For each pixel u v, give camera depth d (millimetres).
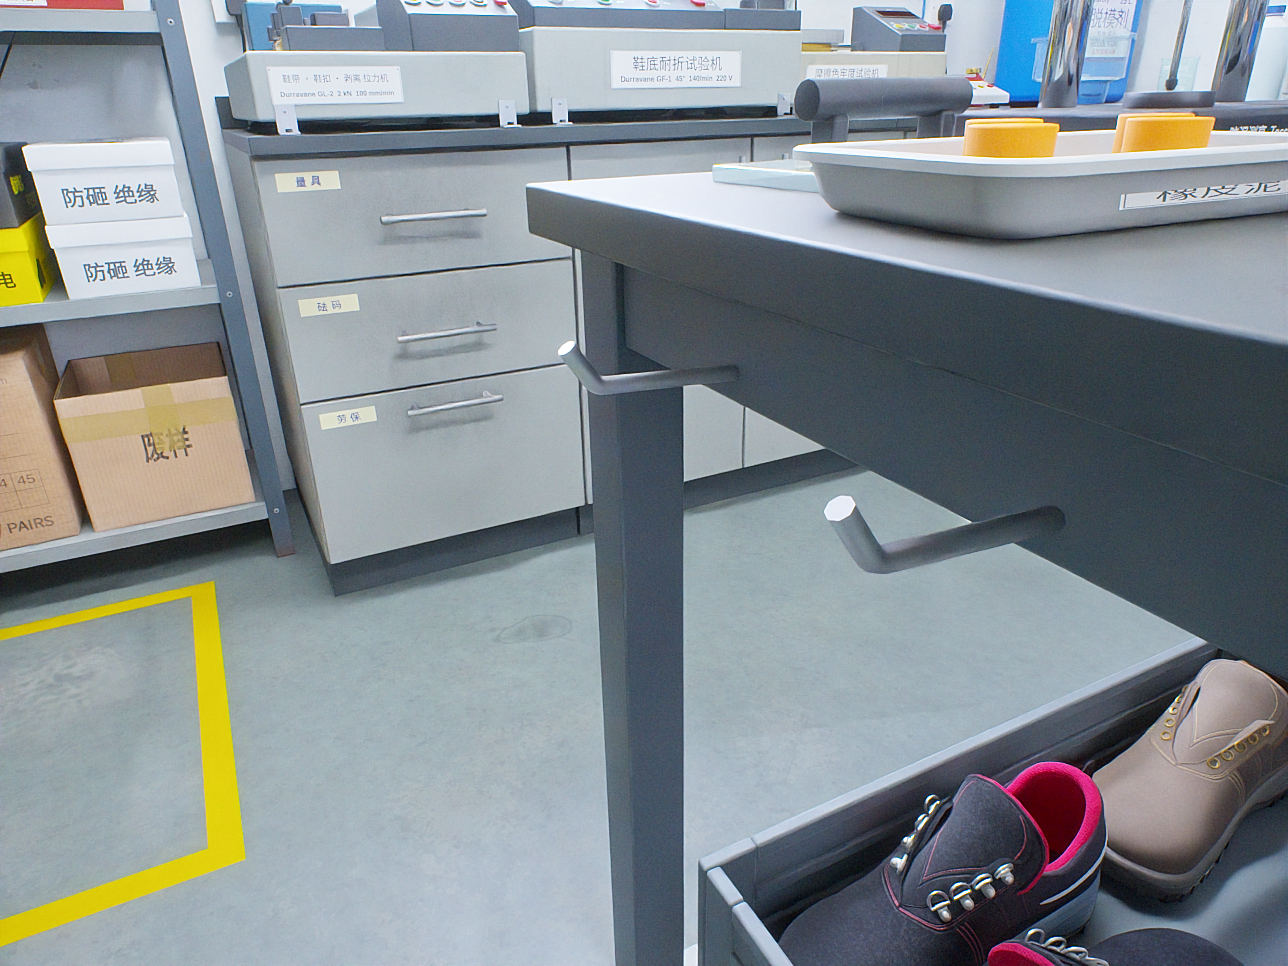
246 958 926
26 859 1055
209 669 1404
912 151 316
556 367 1590
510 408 1577
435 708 1303
